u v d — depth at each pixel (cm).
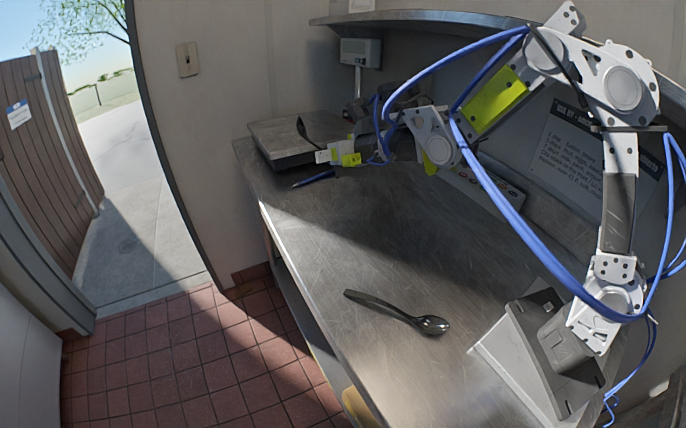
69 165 144.0
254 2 63.7
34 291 68.2
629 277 14.0
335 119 80.9
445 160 30.7
